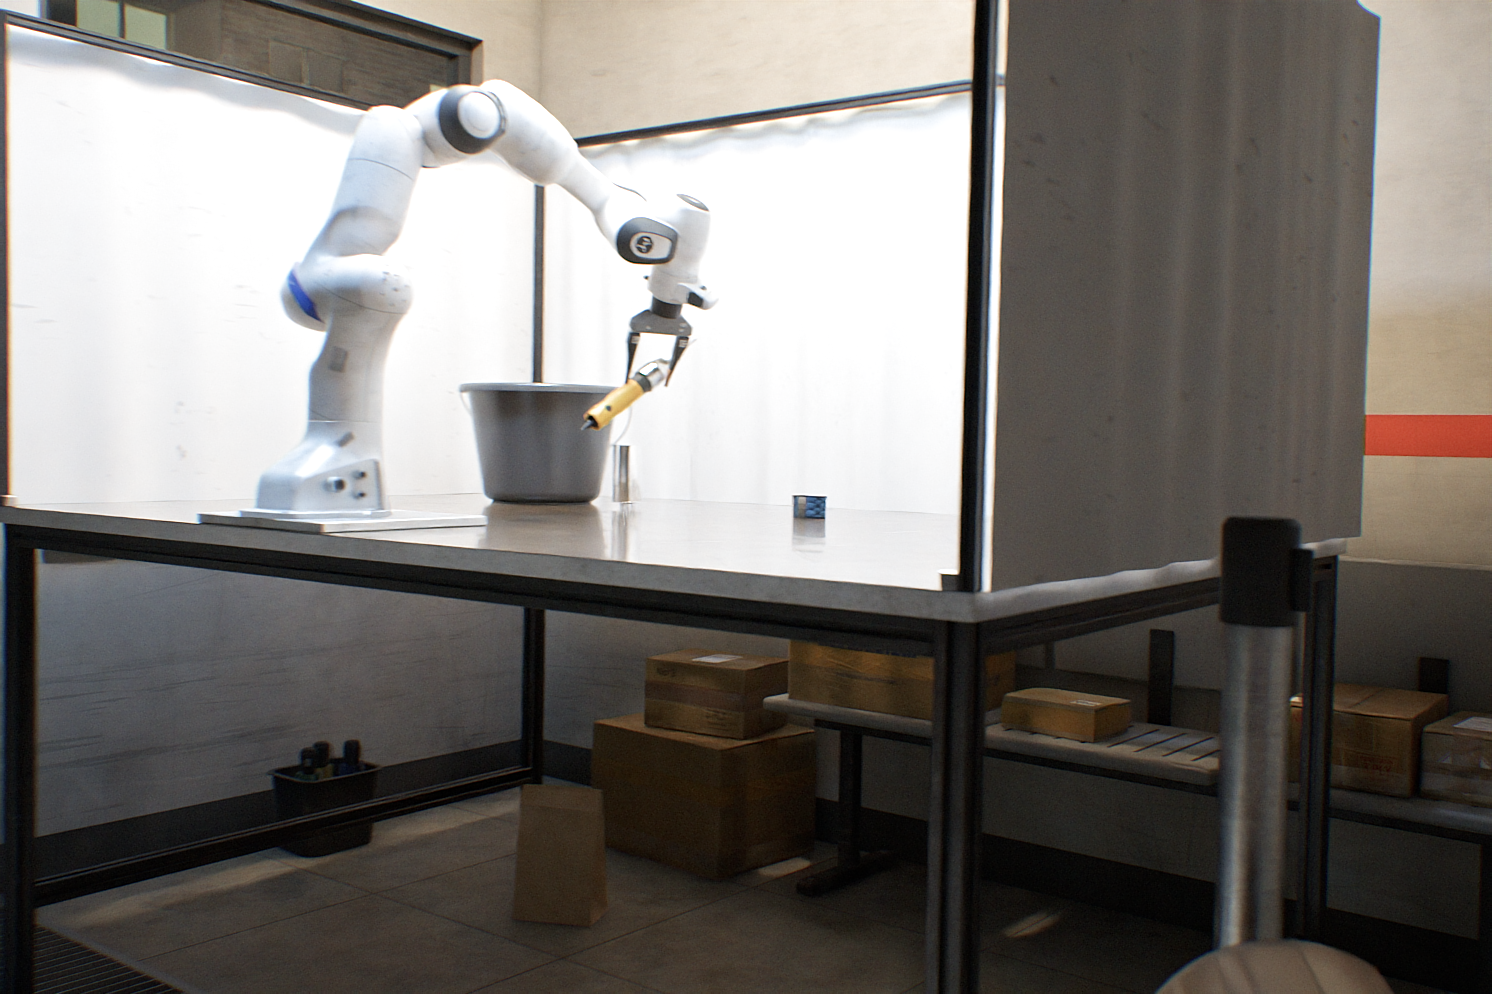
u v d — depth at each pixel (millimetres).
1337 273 2246
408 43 4016
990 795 3395
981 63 1359
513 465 2889
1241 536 1373
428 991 2664
